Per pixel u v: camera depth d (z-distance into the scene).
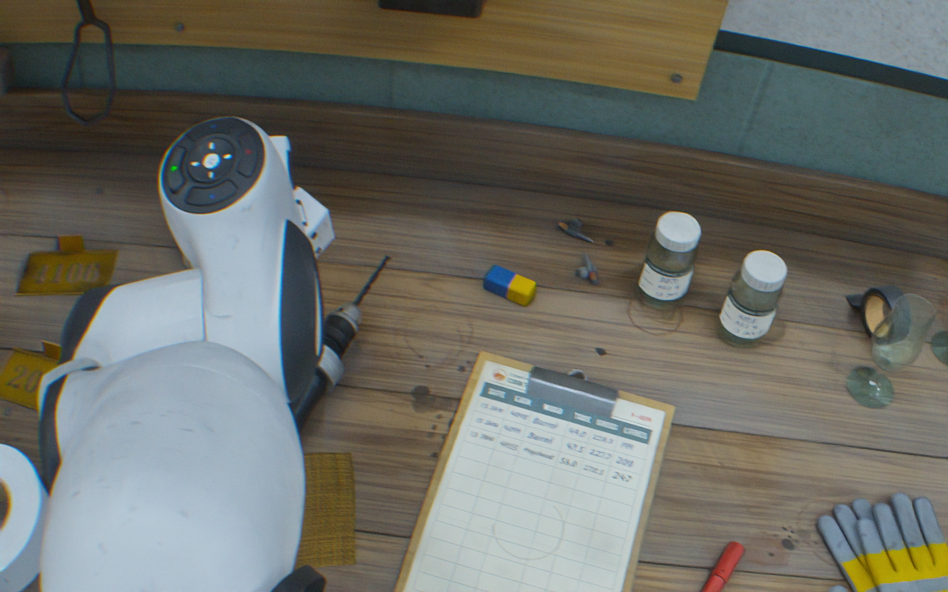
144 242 1.073
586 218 1.314
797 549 1.172
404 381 1.111
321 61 1.108
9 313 0.958
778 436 1.241
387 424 1.078
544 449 1.123
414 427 1.088
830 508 1.213
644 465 1.155
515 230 1.267
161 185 0.517
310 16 1.027
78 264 1.024
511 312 1.204
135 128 1.092
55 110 1.030
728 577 1.111
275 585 0.334
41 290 0.987
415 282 1.180
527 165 1.268
